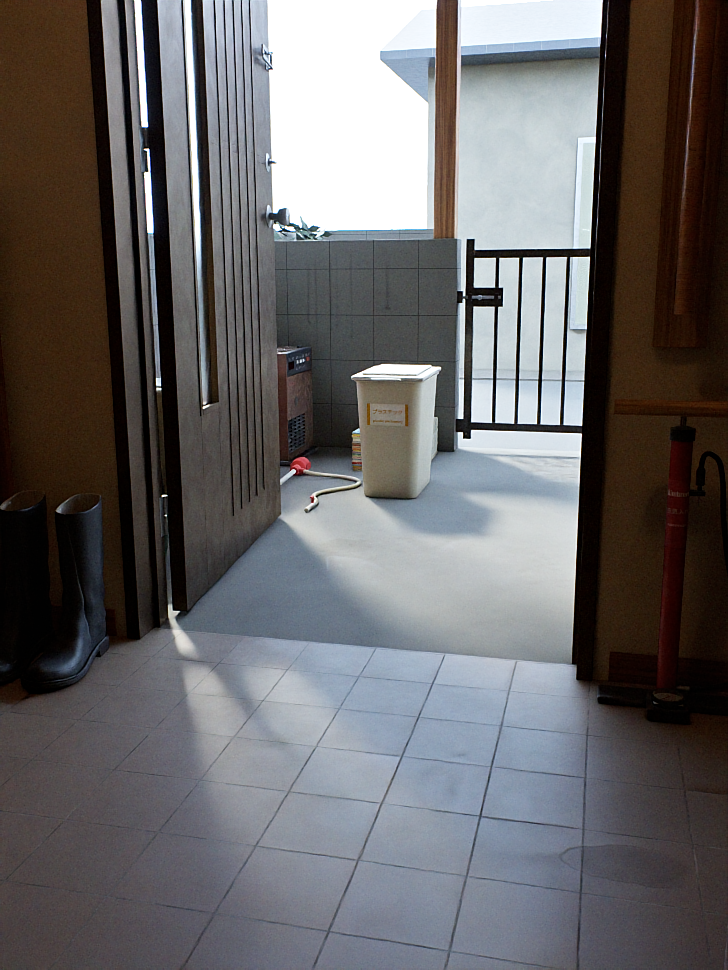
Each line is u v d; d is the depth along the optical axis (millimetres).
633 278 1755
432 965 1144
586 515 1854
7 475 2100
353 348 4350
